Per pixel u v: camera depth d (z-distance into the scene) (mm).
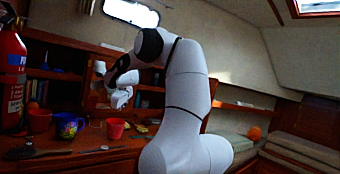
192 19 1362
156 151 273
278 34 1511
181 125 309
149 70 1602
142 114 1352
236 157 1441
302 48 1441
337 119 1849
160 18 1233
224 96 2128
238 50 1621
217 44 1525
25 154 503
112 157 686
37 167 489
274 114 2193
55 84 1074
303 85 1716
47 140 658
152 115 1428
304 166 1456
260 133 1966
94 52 965
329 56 1314
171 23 1295
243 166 1475
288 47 1534
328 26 1159
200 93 341
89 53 959
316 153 1403
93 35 1074
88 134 824
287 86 1885
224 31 1498
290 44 1498
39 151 545
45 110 769
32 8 854
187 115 319
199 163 294
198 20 1385
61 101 1098
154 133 1077
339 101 1847
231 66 1664
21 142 587
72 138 738
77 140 733
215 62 1588
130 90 987
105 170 670
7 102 336
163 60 420
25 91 855
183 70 349
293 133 2214
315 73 1519
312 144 1610
